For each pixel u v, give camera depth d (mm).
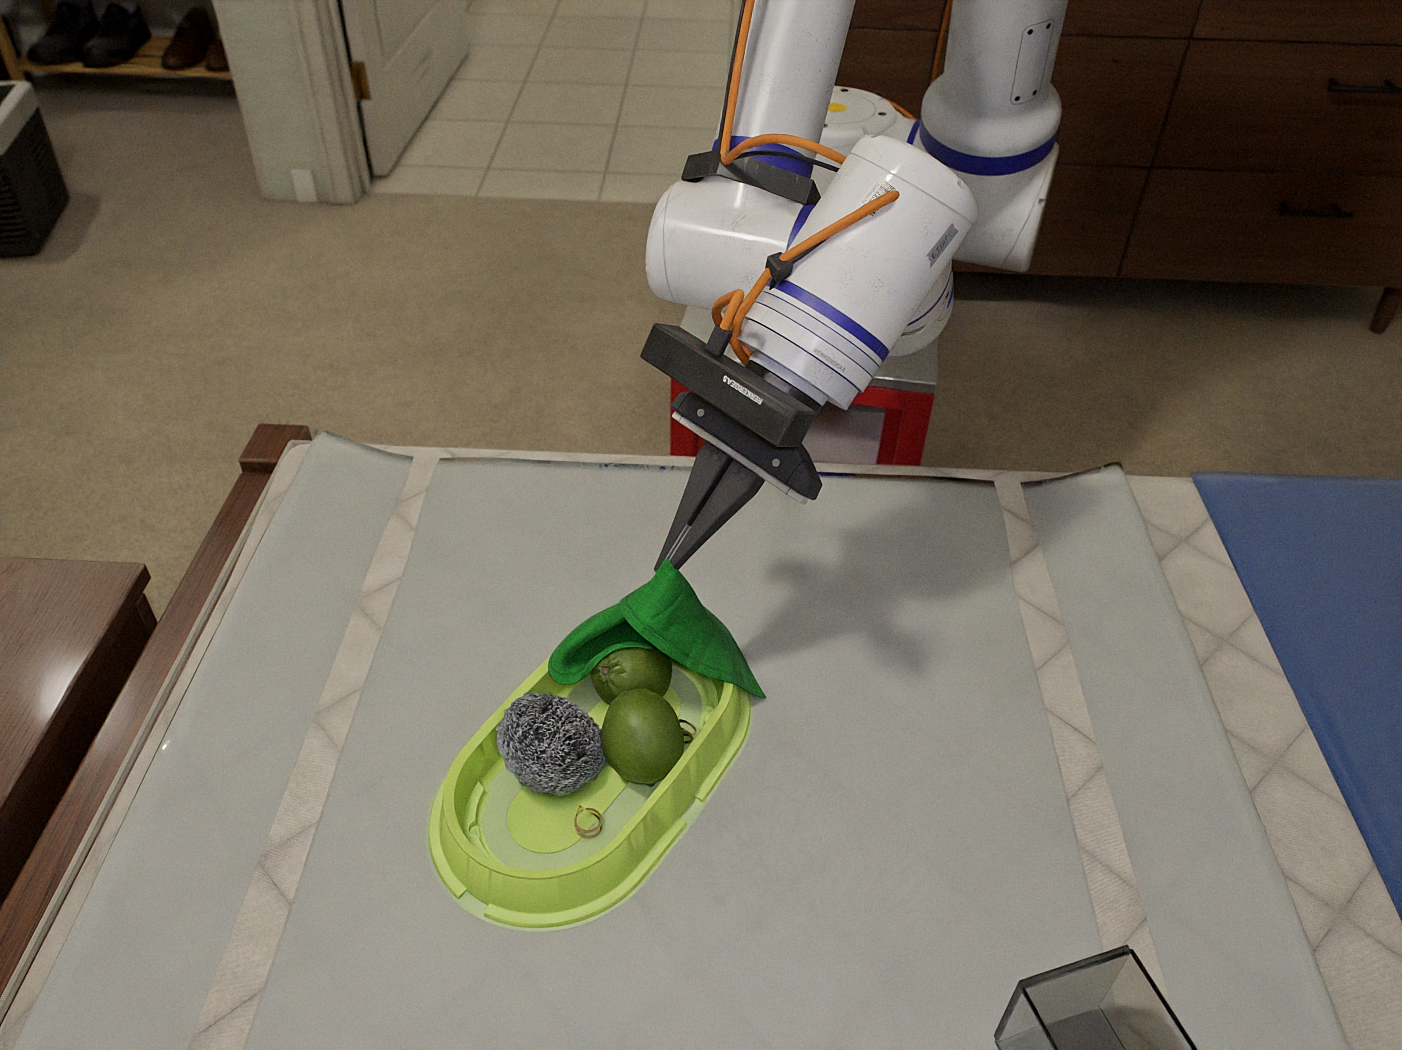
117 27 2993
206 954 725
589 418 2052
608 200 2724
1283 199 2091
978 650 936
